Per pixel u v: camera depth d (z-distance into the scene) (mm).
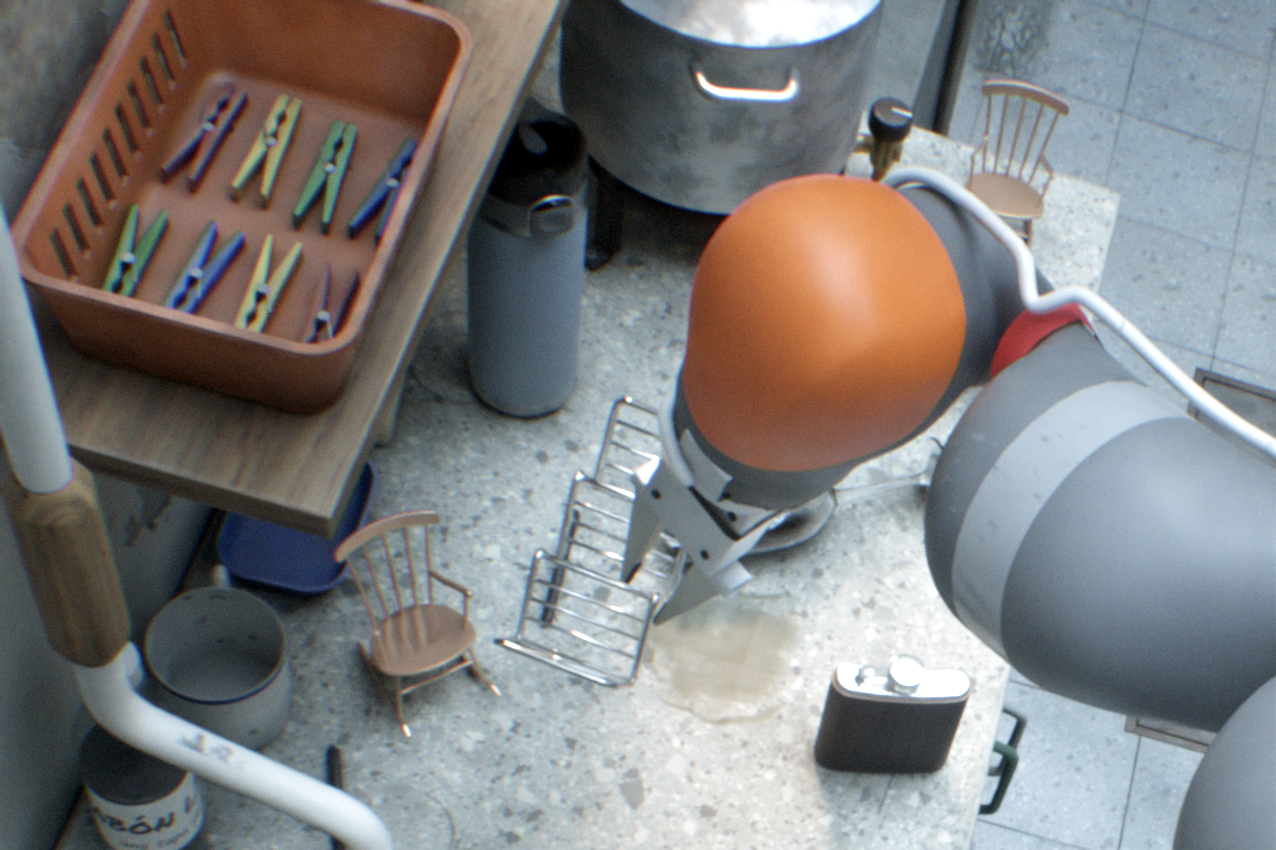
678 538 1262
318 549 1562
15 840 1357
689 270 1767
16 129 1093
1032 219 1816
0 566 1220
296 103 1223
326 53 1221
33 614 1286
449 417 1645
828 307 988
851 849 1562
